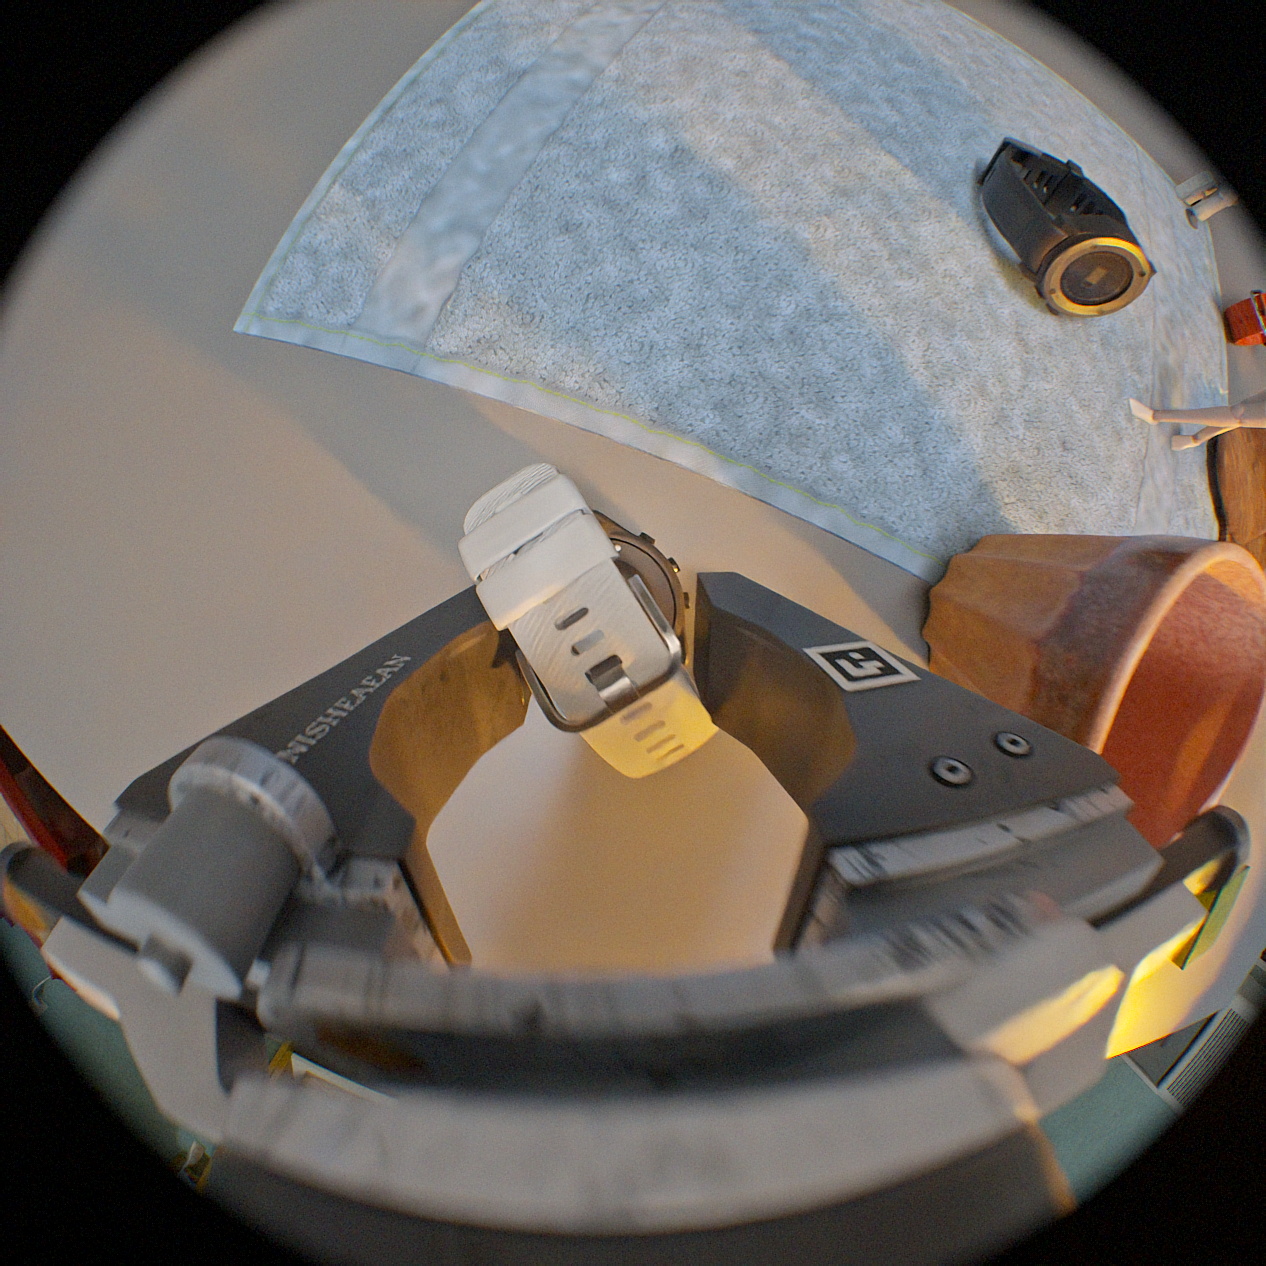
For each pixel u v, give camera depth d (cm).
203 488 14.6
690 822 16.7
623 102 13.1
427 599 15.5
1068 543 10.4
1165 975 21.2
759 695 8.9
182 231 12.8
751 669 9.0
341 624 15.4
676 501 15.4
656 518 15.5
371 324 13.9
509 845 16.6
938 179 13.8
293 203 13.2
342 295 13.7
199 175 12.3
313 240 13.2
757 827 16.9
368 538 15.2
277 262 13.2
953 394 14.9
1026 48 12.4
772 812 16.8
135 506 14.4
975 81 12.8
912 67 12.8
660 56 12.7
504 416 14.9
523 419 14.9
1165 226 13.8
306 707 5.9
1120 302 11.9
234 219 13.0
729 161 13.6
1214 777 7.6
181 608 15.0
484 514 9.5
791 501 15.2
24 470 13.4
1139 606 6.6
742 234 14.0
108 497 14.2
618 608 8.8
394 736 6.4
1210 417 11.5
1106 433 15.3
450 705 8.0
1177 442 15.1
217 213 12.9
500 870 16.7
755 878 17.1
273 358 14.1
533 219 13.7
